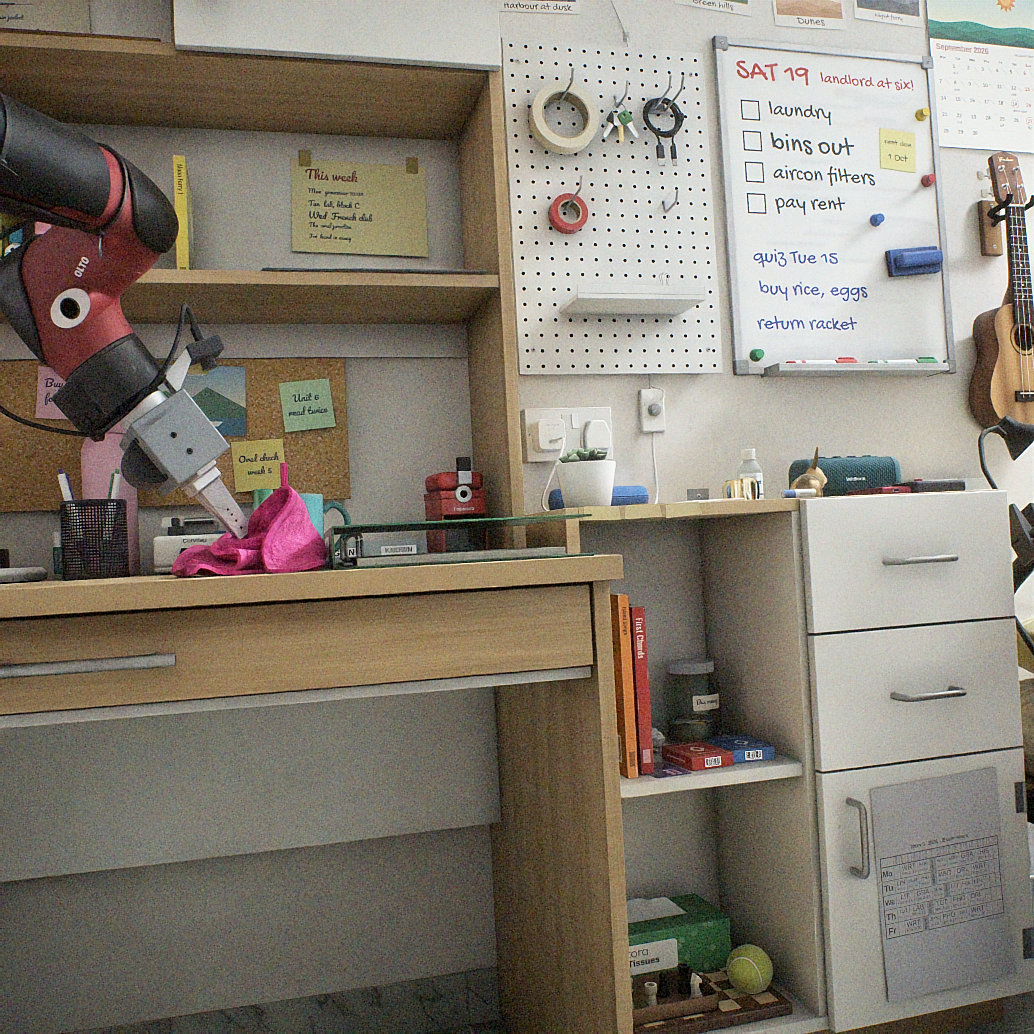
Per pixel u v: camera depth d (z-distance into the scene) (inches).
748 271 66.99
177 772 53.24
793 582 53.67
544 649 39.18
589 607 39.73
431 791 56.66
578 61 63.96
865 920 52.78
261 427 58.12
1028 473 72.54
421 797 56.50
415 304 55.87
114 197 32.50
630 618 53.25
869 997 52.67
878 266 69.60
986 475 60.55
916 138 70.87
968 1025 56.38
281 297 52.76
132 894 55.97
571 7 64.85
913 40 71.59
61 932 54.95
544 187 63.02
